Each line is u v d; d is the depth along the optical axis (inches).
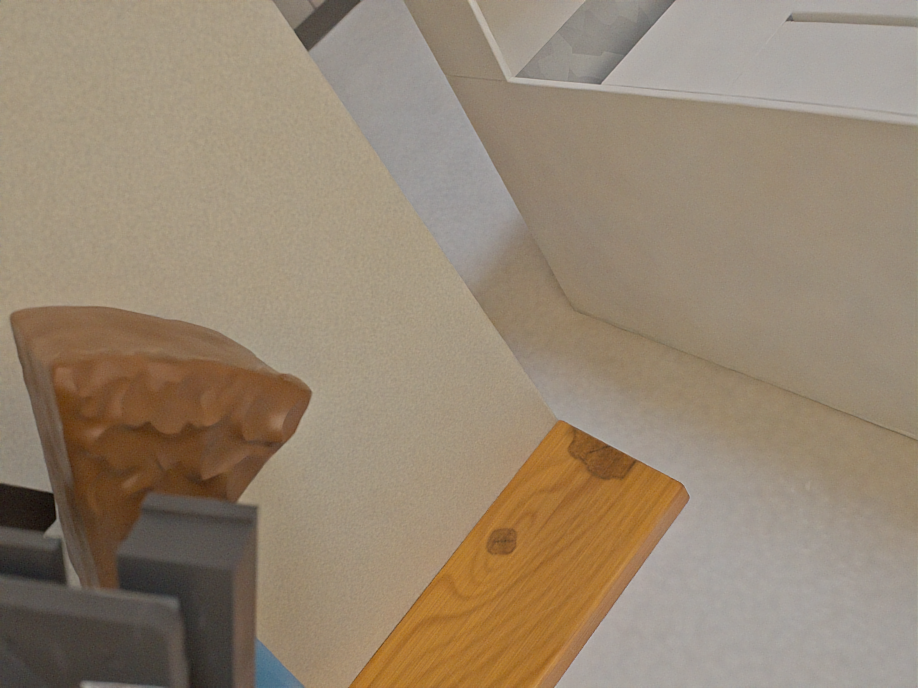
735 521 15.50
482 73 14.87
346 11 43.59
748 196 12.46
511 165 16.95
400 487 15.66
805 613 13.87
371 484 15.11
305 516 14.32
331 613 15.58
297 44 11.32
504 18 16.22
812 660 13.35
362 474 14.88
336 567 15.25
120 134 10.19
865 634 13.19
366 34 40.53
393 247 13.57
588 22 17.40
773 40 11.51
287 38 11.18
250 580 6.86
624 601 15.57
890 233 10.98
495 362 16.24
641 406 18.21
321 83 11.73
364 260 13.27
